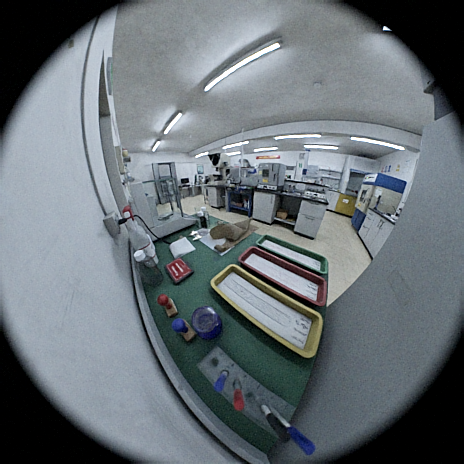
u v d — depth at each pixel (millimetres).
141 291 242
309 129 1652
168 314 206
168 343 158
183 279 319
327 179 3560
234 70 650
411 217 59
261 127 2313
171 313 209
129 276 279
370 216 1424
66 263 58
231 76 749
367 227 1476
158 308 228
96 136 220
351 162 2289
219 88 973
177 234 592
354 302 146
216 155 2846
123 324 115
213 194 3286
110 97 397
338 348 108
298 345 148
